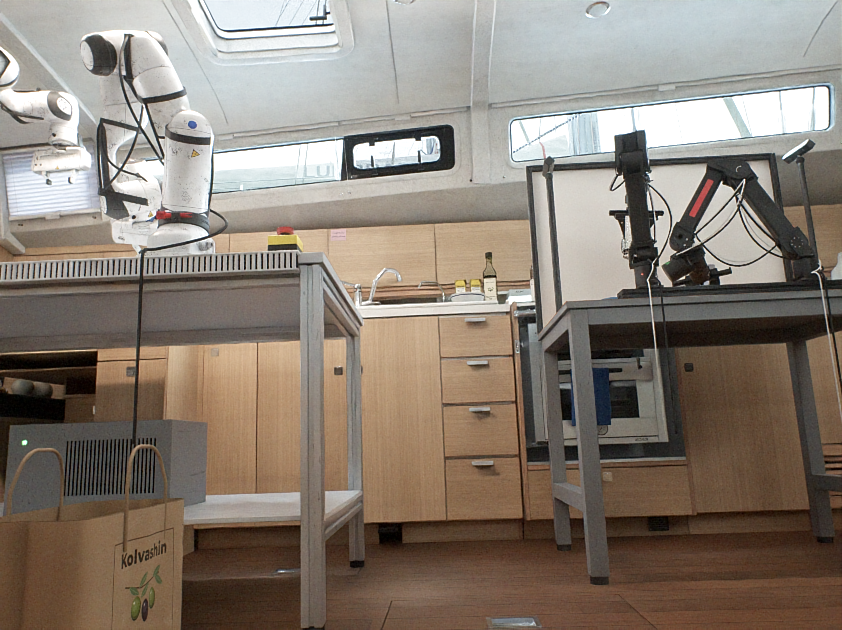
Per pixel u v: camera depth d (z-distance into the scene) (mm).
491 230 3222
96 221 3266
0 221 3259
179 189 1618
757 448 2496
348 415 2162
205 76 2813
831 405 2512
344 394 2602
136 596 895
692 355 2573
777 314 1816
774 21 2650
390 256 3220
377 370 2614
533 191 2548
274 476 2554
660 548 2219
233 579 1955
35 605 769
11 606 775
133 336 2232
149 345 2236
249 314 2003
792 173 3040
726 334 2353
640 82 2905
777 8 2584
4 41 2533
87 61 1687
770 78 2909
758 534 2442
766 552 2077
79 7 2404
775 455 2489
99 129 1820
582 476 1772
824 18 2653
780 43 2754
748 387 2540
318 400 1414
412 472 2534
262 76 2825
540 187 2550
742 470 2484
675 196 2518
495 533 2535
